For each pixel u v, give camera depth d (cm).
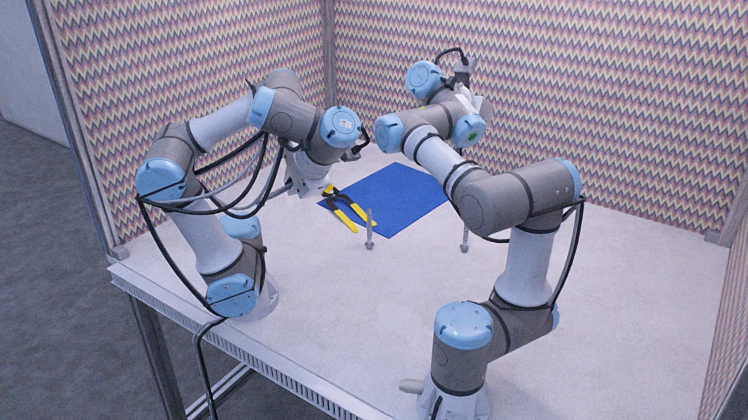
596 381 97.1
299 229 141.0
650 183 139.0
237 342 106.8
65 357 221.9
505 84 150.0
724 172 127.7
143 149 132.4
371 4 163.1
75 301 252.1
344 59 178.2
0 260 280.3
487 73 151.6
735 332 83.3
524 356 102.5
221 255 91.7
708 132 126.0
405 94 170.6
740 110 120.2
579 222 77.3
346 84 182.4
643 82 129.4
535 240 78.0
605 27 128.9
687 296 116.7
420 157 81.0
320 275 124.4
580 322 110.3
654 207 141.2
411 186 159.7
